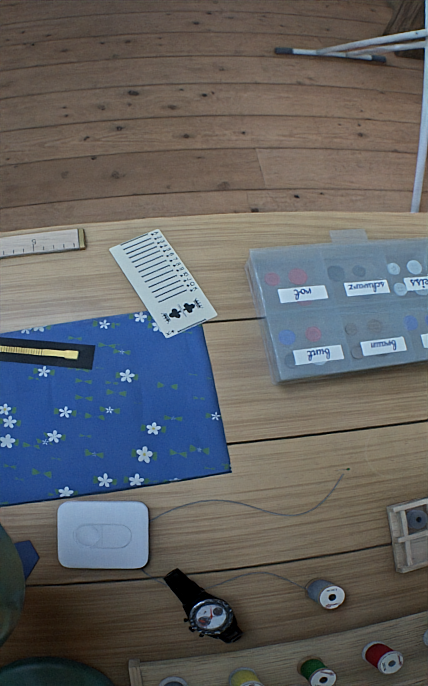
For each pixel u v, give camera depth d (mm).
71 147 1433
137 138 1439
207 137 1440
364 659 459
